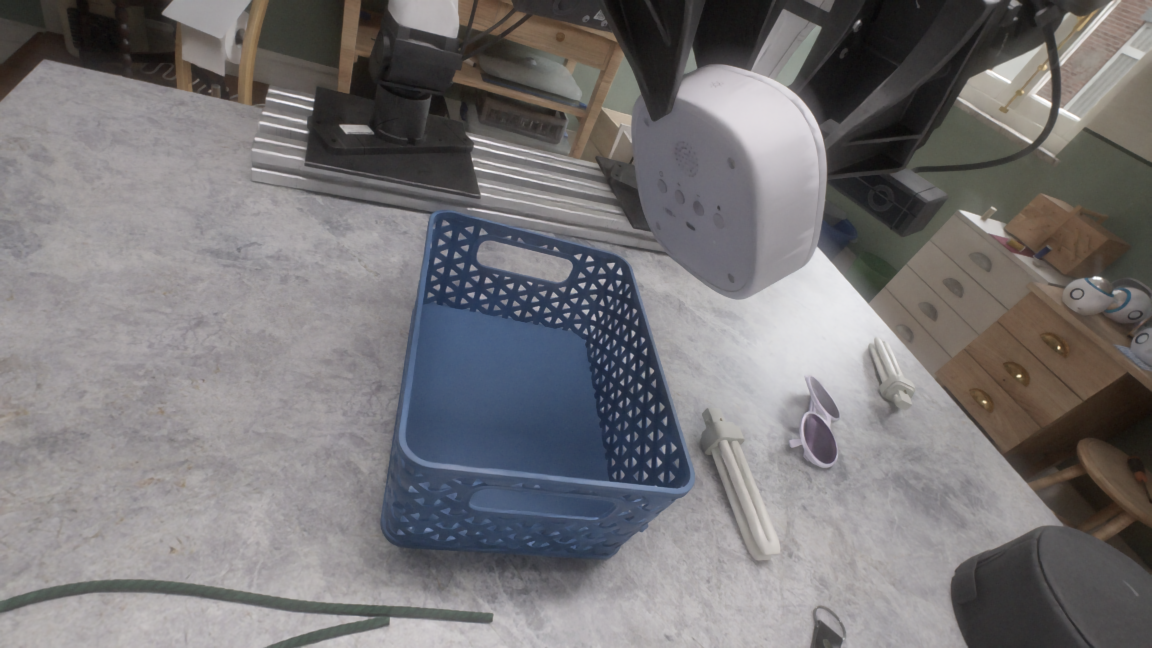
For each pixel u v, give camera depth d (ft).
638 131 1.089
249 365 1.458
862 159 1.129
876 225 10.016
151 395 1.305
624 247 2.660
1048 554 1.621
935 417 2.586
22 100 1.861
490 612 1.236
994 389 6.329
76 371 1.281
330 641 1.087
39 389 1.223
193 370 1.390
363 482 1.343
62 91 1.969
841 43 1.054
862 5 1.017
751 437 1.997
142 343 1.392
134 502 1.134
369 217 2.099
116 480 1.151
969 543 2.019
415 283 1.927
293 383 1.468
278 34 7.512
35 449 1.137
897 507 2.016
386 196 2.170
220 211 1.829
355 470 1.358
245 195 1.930
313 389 1.477
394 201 2.194
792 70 9.857
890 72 1.082
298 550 1.183
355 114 2.315
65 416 1.203
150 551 1.084
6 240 1.459
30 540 1.028
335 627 1.091
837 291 3.216
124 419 1.244
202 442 1.271
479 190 2.241
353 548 1.226
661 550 1.516
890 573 1.768
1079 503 7.047
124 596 1.020
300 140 2.137
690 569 1.506
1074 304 5.756
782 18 2.057
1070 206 7.186
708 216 1.007
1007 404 6.199
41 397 1.213
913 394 2.474
